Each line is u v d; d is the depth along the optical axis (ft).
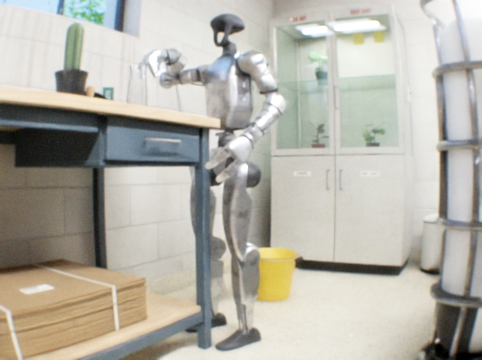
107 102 3.517
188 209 8.067
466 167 3.236
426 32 9.134
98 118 3.680
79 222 5.821
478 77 3.065
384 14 8.201
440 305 3.474
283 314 6.325
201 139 4.935
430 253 8.233
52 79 5.350
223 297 7.308
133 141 3.951
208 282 4.998
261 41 10.659
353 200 8.663
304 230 9.236
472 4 8.271
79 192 5.832
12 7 4.534
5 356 2.674
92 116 3.529
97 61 6.064
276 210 9.587
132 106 3.785
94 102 3.389
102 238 5.927
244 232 5.053
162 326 4.353
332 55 8.851
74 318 3.514
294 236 9.359
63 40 5.458
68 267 4.682
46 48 5.205
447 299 3.223
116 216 6.467
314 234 9.115
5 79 4.648
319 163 9.053
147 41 7.017
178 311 4.734
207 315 4.971
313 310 6.462
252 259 5.122
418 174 9.397
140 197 6.943
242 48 9.818
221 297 7.307
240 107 5.250
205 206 4.956
